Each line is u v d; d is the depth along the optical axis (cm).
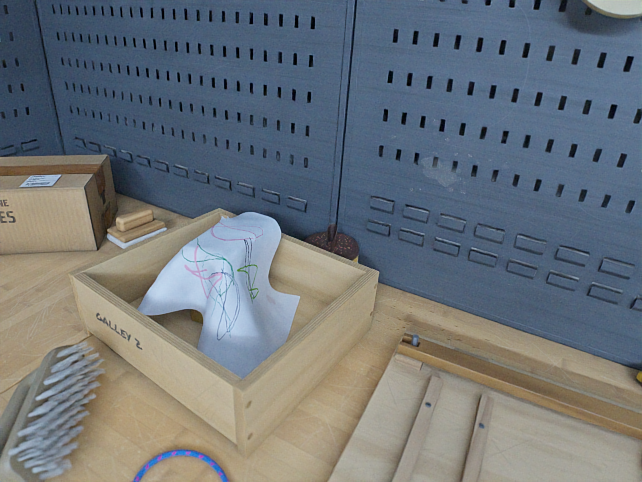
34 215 67.0
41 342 52.2
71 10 78.3
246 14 61.1
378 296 65.7
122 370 49.3
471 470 37.8
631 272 49.2
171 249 61.0
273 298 59.7
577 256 51.7
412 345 50.0
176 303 51.8
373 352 54.8
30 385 43.3
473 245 58.4
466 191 55.9
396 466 38.9
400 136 57.3
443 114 53.4
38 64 86.8
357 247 63.5
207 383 39.1
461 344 57.0
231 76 66.7
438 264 62.3
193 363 39.2
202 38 66.4
